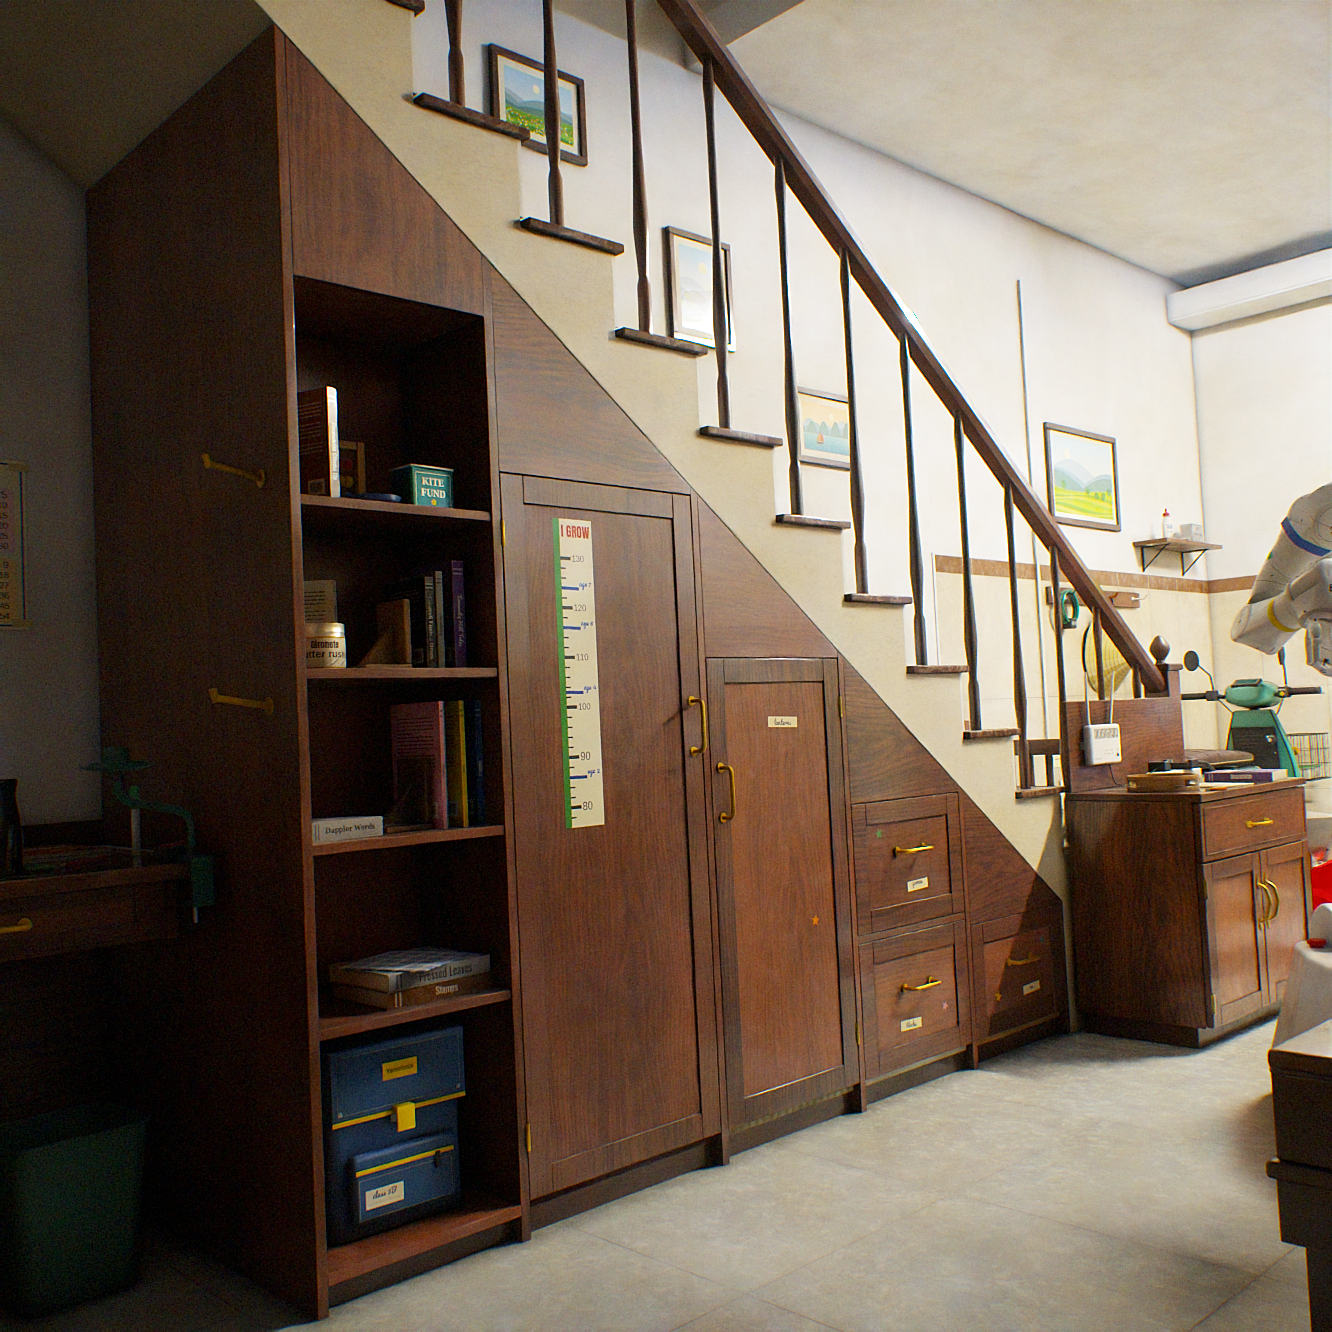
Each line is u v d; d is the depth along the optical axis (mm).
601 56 4019
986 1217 2459
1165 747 4266
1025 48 4250
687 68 4275
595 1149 2576
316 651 2311
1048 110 4698
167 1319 2187
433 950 2568
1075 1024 3841
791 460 3195
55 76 2616
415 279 2420
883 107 4614
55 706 2791
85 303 2891
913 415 5028
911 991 3316
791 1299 2150
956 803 3500
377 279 2364
